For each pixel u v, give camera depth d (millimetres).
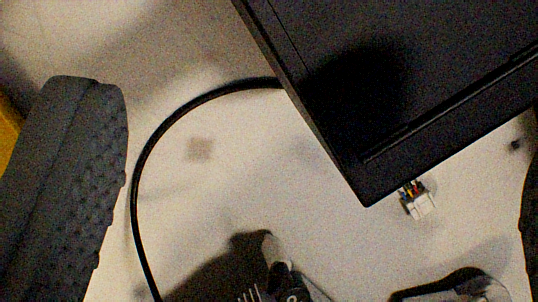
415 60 149
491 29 150
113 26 213
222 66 226
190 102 229
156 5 213
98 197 105
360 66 147
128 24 213
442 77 153
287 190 253
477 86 154
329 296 280
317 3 139
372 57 147
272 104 236
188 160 239
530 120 263
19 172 92
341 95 149
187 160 239
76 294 97
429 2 144
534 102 161
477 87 154
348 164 157
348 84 148
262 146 243
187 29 218
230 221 254
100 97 103
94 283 253
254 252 262
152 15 214
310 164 250
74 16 209
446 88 154
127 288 257
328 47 144
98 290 254
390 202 266
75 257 97
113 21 212
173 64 222
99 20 211
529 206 110
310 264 271
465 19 148
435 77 152
